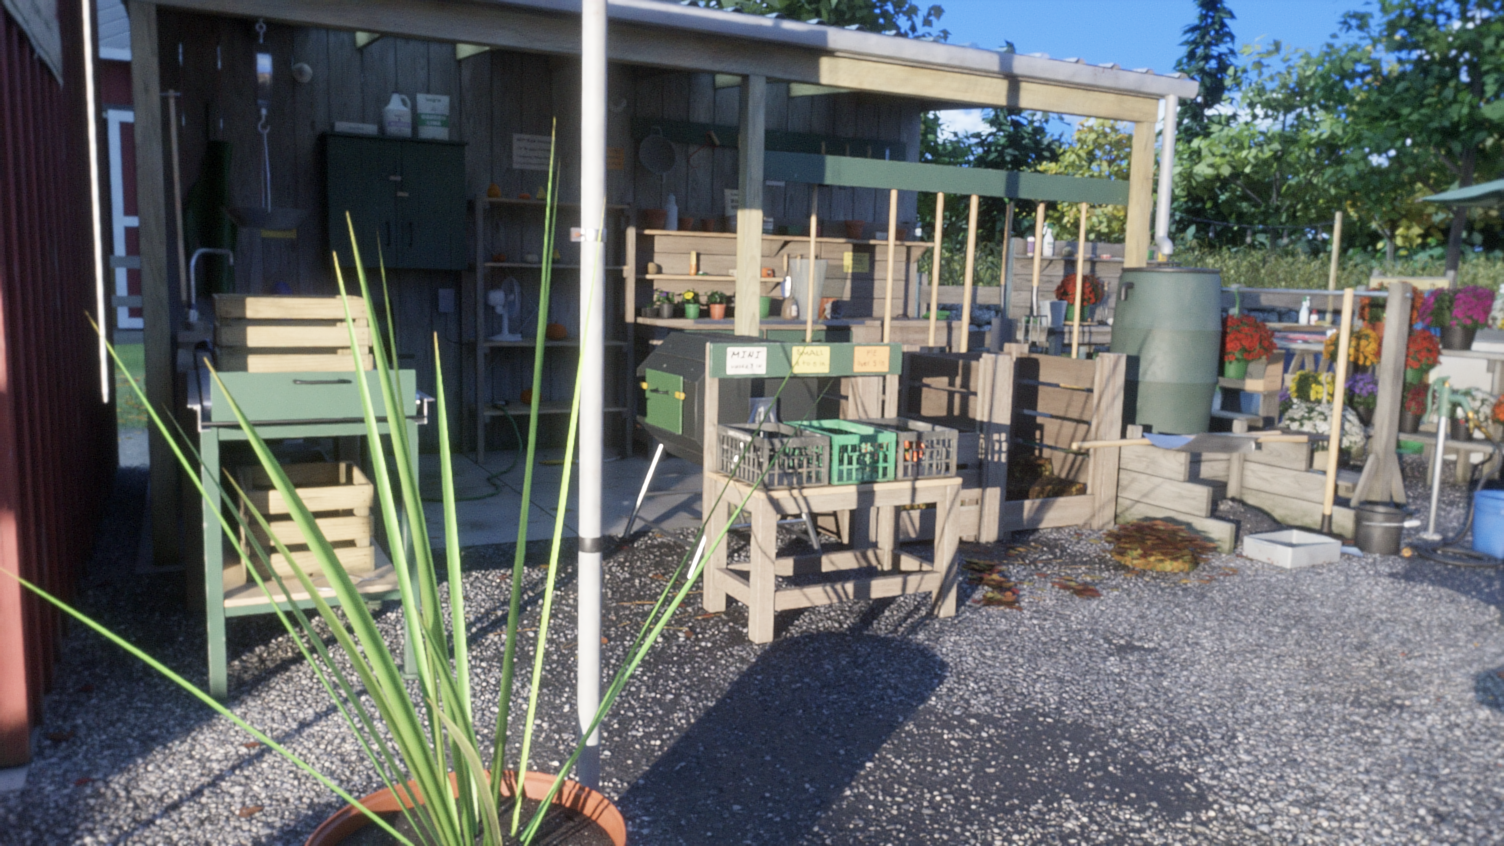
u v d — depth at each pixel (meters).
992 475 5.068
